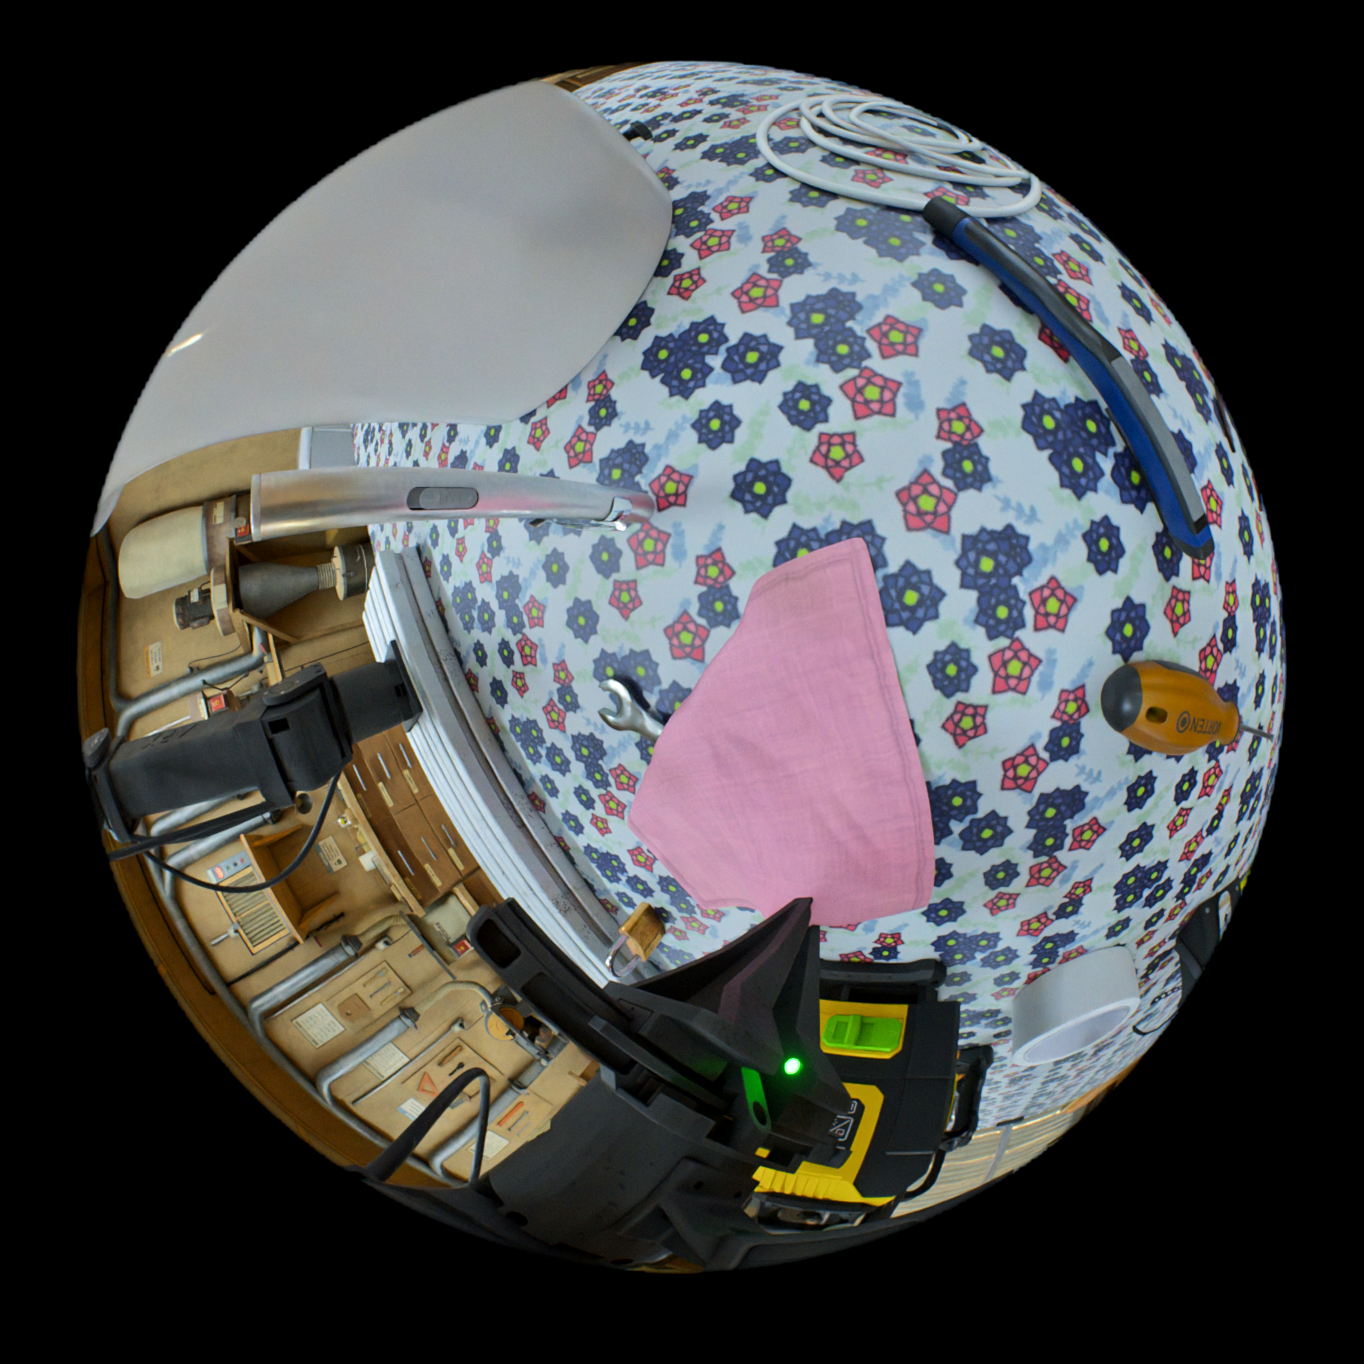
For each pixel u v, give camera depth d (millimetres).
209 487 787
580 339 126
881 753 133
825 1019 138
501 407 153
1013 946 115
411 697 253
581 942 250
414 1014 1154
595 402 152
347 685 215
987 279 54
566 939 265
